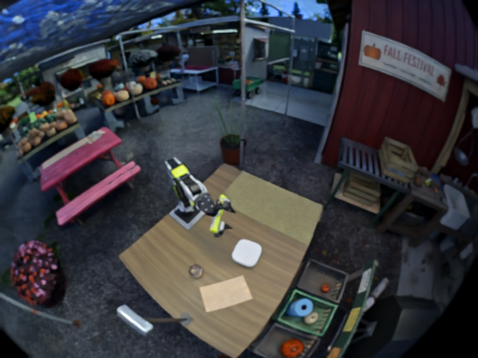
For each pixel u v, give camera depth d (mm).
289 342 481
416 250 875
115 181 2081
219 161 2915
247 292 674
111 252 1557
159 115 4685
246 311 583
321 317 607
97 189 1947
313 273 929
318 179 2382
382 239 1297
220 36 8156
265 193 1245
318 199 2075
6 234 1177
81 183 2521
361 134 1956
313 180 2376
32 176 2383
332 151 2402
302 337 520
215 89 6390
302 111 4447
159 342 764
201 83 6440
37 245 959
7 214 1534
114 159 2330
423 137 1194
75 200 1756
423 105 1081
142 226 1905
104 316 874
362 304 387
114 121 3971
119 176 2164
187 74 8798
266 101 5120
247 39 5254
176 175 784
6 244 1022
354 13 1265
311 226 955
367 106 1737
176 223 1074
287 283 682
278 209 1112
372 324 310
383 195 1646
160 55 4154
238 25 4905
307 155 2887
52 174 1701
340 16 2651
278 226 1000
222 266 817
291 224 998
